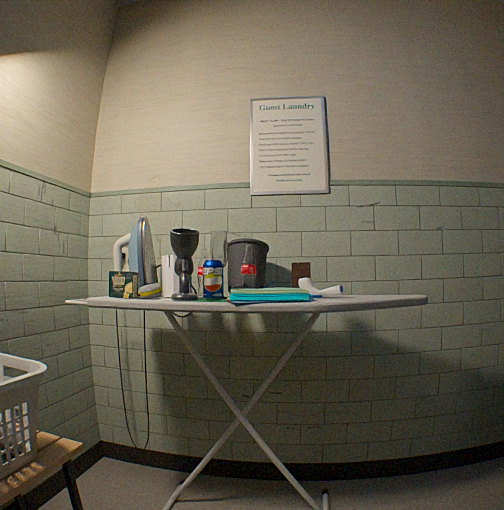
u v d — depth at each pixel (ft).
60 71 4.438
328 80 5.226
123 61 5.712
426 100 5.015
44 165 4.346
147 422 5.203
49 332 4.379
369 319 4.913
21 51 3.506
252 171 5.230
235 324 5.139
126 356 5.312
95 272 5.466
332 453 4.826
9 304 3.628
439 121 4.971
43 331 4.249
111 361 5.339
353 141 5.119
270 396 5.007
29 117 3.917
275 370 4.104
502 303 4.655
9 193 3.665
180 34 5.608
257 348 5.078
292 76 5.299
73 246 5.088
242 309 3.508
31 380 2.450
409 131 5.023
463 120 4.920
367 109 5.123
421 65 5.057
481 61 4.923
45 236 4.406
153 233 5.380
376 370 4.847
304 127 5.180
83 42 4.896
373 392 4.827
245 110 5.351
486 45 4.922
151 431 5.186
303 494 3.750
